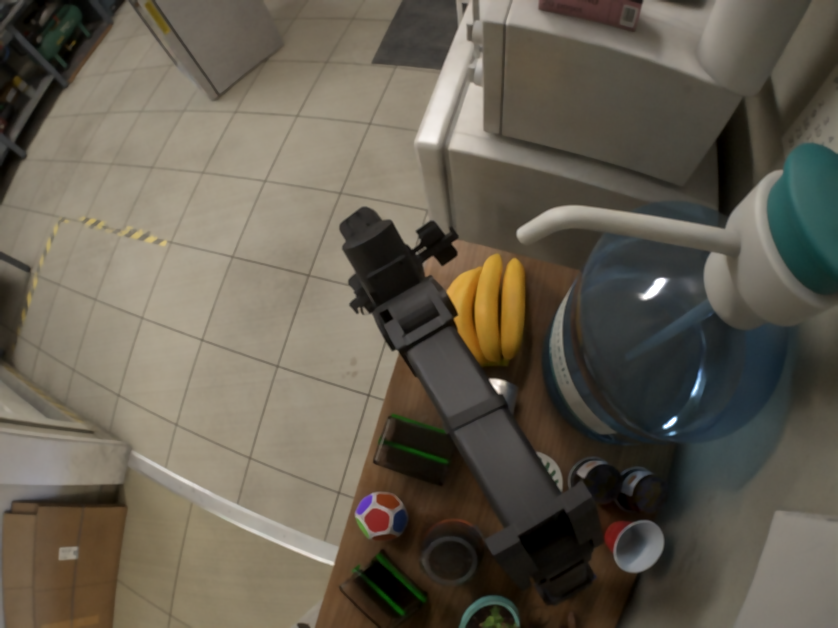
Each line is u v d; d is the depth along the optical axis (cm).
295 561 142.2
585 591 65.6
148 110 201.7
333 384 155.4
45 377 172.3
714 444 58.0
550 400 74.2
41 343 177.1
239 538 146.1
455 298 73.1
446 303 46.2
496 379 76.1
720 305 32.8
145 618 140.9
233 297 167.4
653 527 58.0
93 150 202.0
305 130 181.8
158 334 168.3
